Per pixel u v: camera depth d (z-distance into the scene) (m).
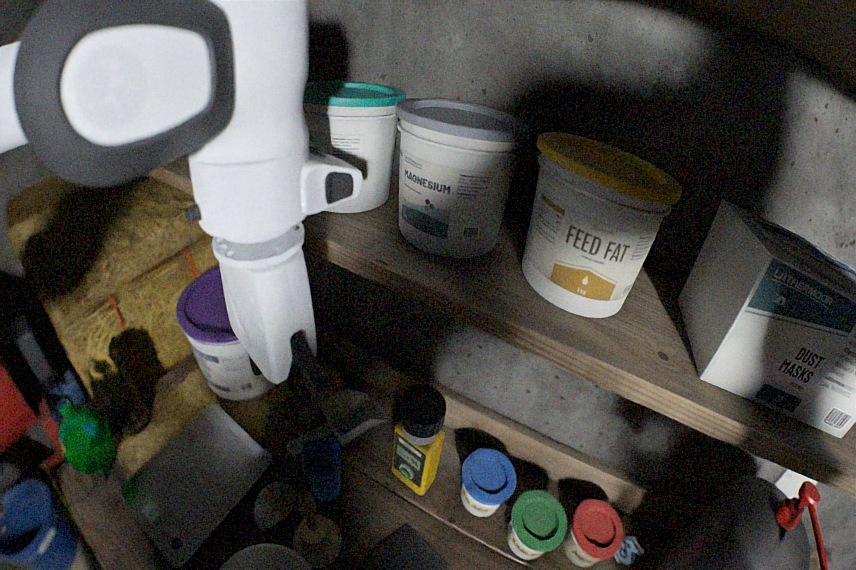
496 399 0.658
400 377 0.723
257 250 0.243
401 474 0.603
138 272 0.629
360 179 0.283
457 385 0.691
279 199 0.217
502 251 0.399
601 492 0.604
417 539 0.538
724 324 0.254
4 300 0.797
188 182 0.460
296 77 0.193
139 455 0.538
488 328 0.318
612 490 0.590
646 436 0.535
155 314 0.674
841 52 0.171
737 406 0.251
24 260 0.507
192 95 0.140
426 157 0.320
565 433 0.616
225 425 0.618
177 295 0.720
